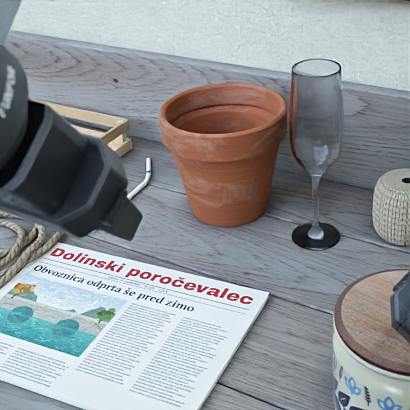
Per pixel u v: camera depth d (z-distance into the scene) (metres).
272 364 0.697
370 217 0.898
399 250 0.839
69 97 1.174
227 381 0.683
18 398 0.685
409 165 0.901
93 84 1.129
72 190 0.398
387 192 0.818
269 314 0.759
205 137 0.809
